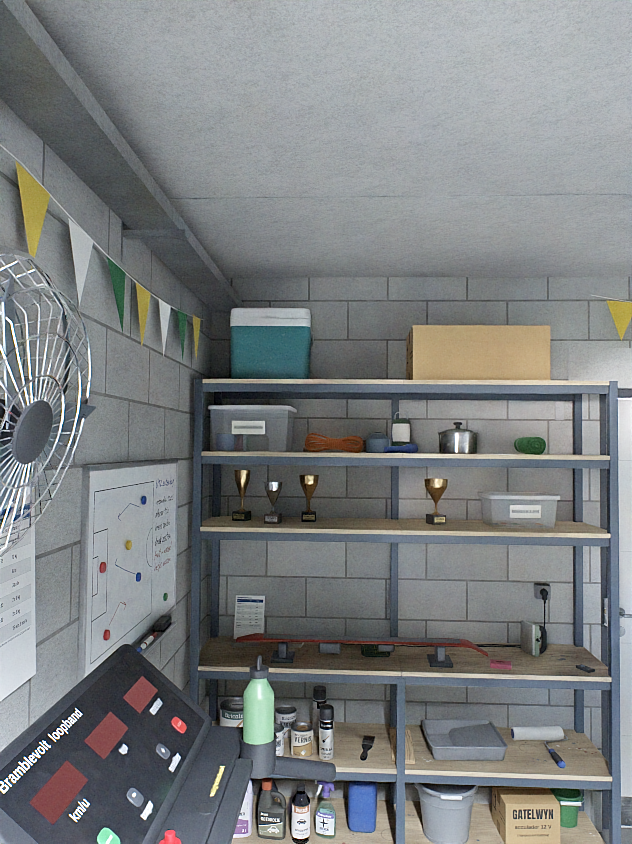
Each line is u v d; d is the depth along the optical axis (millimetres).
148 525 2203
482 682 2681
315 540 2737
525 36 1323
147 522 2192
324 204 2253
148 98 1575
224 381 2779
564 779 2647
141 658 1550
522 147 1811
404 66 1432
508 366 2781
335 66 1434
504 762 2751
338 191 2137
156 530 2296
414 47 1363
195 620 2746
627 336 3141
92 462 1742
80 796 1039
